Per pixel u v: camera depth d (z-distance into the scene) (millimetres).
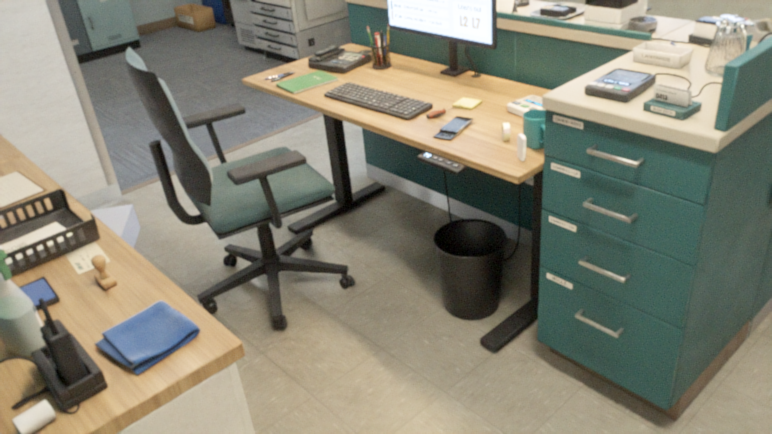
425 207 3158
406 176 3239
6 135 3024
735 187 1621
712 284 1749
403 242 2907
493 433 1959
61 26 3032
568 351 2051
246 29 5637
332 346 2354
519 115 2167
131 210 3106
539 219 2242
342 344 2359
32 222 1785
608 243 1763
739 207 1694
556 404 2035
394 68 2711
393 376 2199
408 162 3182
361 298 2583
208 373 1255
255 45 5633
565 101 1666
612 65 1864
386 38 2939
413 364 2240
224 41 6177
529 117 1963
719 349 2012
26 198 1923
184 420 1252
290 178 2430
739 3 3340
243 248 2774
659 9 3658
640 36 2037
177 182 3630
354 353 2313
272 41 5424
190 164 2144
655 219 1623
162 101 1992
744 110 1458
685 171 1512
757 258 1973
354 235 2993
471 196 2939
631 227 1686
